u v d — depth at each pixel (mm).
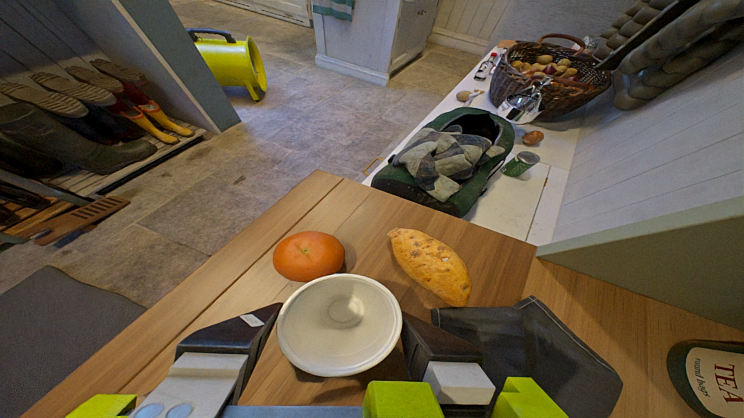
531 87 852
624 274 240
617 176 686
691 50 635
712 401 196
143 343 196
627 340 239
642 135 708
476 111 752
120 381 182
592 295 262
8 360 798
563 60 1120
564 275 271
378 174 591
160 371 188
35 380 779
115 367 186
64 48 1007
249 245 251
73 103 924
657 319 254
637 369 225
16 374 782
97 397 82
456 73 2235
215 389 82
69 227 1001
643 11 852
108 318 890
